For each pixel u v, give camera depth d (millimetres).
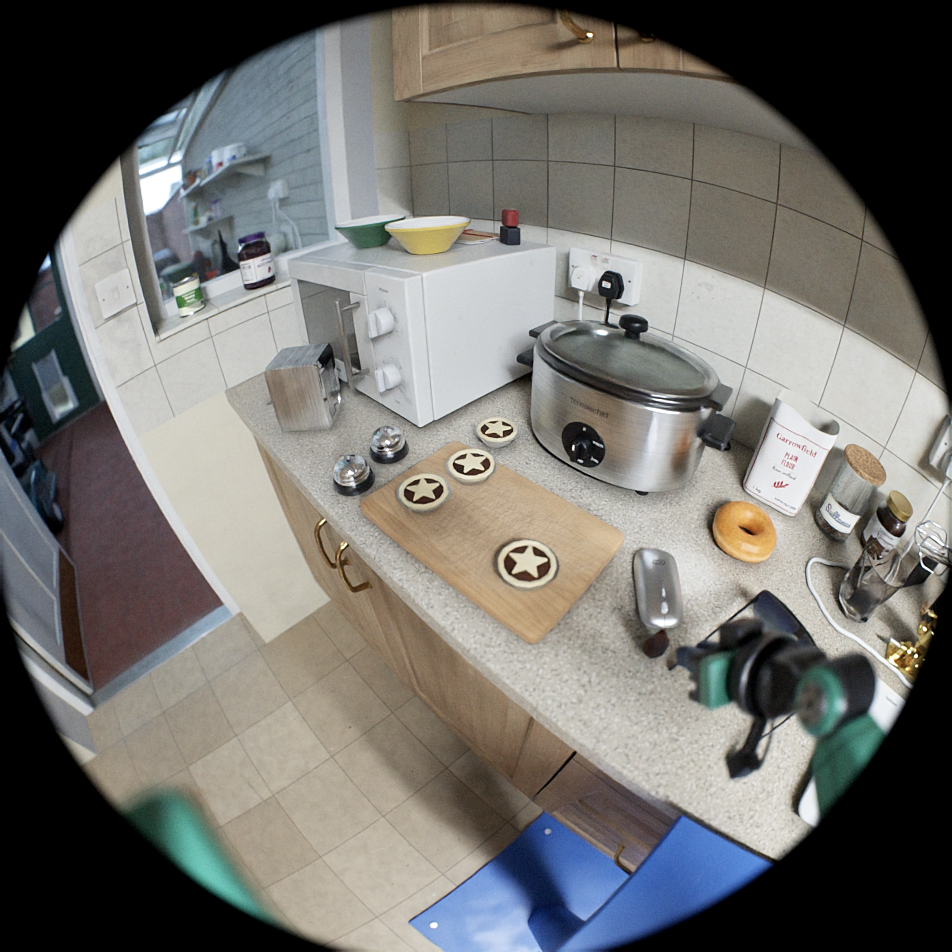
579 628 444
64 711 846
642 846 510
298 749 1088
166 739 1025
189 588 1538
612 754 334
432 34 334
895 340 365
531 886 761
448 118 738
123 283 575
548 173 681
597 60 251
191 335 766
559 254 782
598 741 346
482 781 1037
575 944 174
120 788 816
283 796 958
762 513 505
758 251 489
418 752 1109
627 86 307
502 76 330
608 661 411
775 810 247
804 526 528
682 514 563
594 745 344
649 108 403
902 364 371
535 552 478
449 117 735
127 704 1088
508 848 861
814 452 467
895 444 431
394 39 363
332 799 973
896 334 360
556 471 638
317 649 1372
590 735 352
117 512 1890
